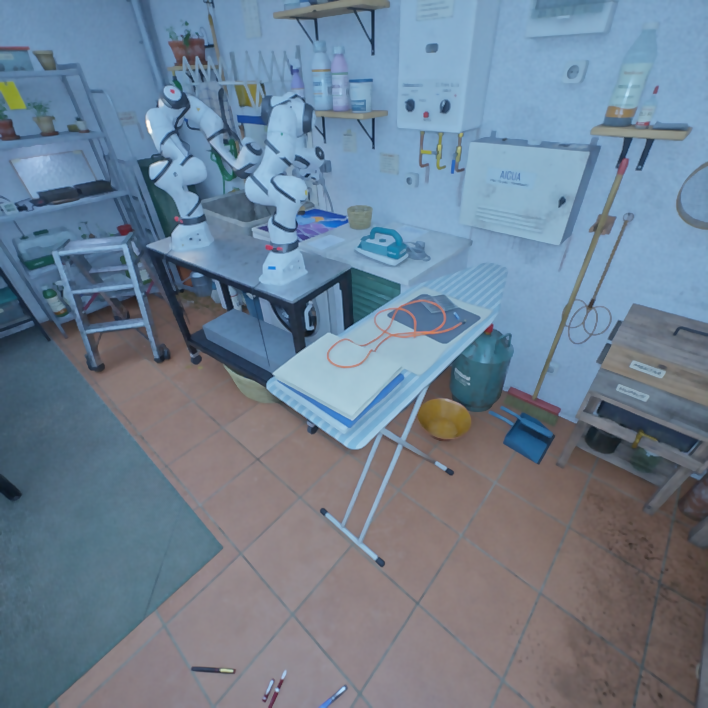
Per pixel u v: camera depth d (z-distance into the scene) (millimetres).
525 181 1443
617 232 1455
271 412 2133
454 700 1143
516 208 1515
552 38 1303
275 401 2185
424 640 1265
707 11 1056
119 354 2625
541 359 1951
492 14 1329
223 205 2730
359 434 876
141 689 1187
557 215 1427
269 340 2054
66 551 1537
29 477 1829
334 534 1563
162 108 1703
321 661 1229
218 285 2945
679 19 1096
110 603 1380
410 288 1445
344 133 2078
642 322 1402
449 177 1800
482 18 1295
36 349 2698
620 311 1585
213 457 1896
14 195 2590
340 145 2141
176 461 1883
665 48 1141
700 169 1142
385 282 1672
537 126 1460
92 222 2994
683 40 1110
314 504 1673
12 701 1170
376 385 911
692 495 1537
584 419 1553
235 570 1462
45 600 1394
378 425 896
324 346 1045
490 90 1506
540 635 1266
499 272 1530
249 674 1208
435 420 2036
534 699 1140
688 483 1699
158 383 2366
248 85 2076
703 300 1380
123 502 1706
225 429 2043
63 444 1988
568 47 1287
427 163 1828
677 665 1193
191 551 1521
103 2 2546
